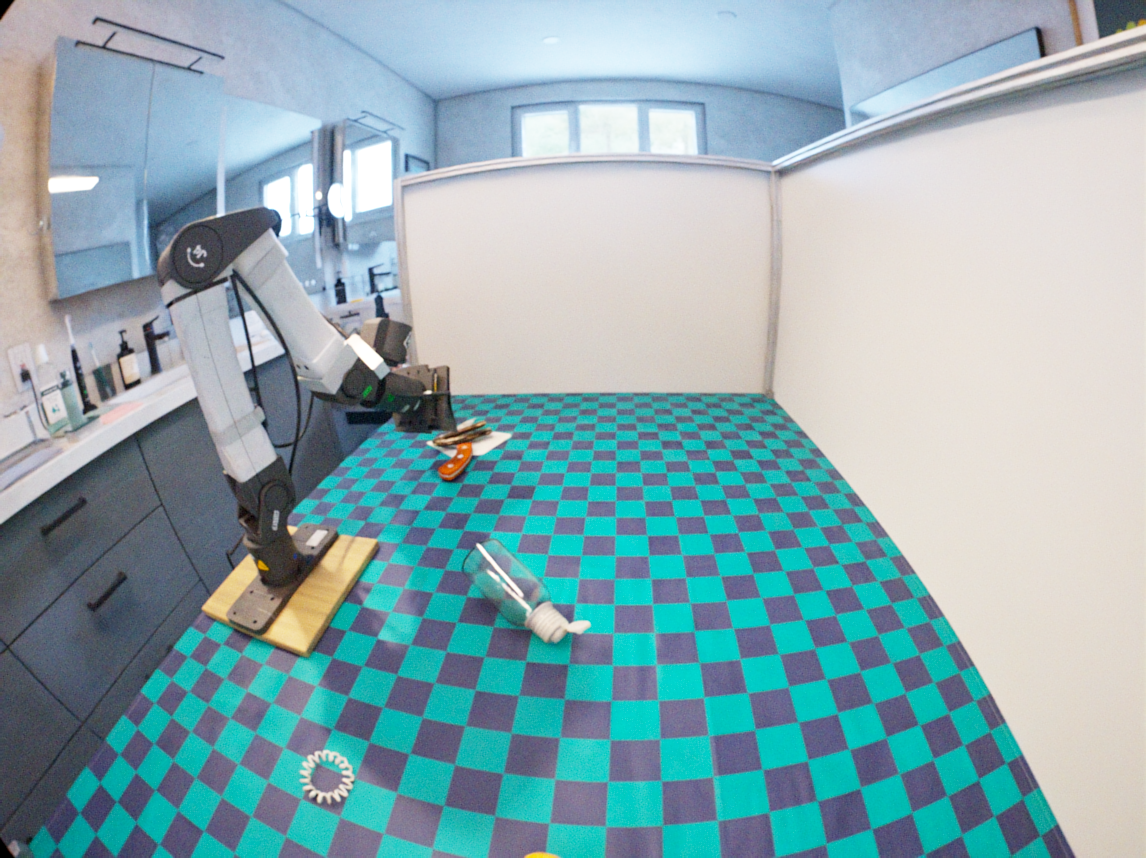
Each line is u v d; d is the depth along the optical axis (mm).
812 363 725
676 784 224
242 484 324
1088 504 144
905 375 430
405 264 891
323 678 296
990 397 274
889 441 473
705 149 2836
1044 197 153
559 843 183
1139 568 85
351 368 445
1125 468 110
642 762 245
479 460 711
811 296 703
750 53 1871
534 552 491
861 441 551
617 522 543
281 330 360
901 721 223
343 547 466
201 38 532
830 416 658
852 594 379
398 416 616
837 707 259
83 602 281
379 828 173
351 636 351
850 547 451
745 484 611
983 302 269
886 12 753
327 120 1479
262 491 347
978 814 112
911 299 399
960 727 191
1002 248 225
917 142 303
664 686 313
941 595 327
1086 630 120
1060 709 116
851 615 352
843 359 602
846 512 520
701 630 369
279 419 947
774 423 815
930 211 323
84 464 333
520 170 807
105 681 273
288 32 927
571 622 389
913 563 394
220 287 270
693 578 438
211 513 672
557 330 955
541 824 197
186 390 592
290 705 257
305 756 214
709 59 2077
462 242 880
